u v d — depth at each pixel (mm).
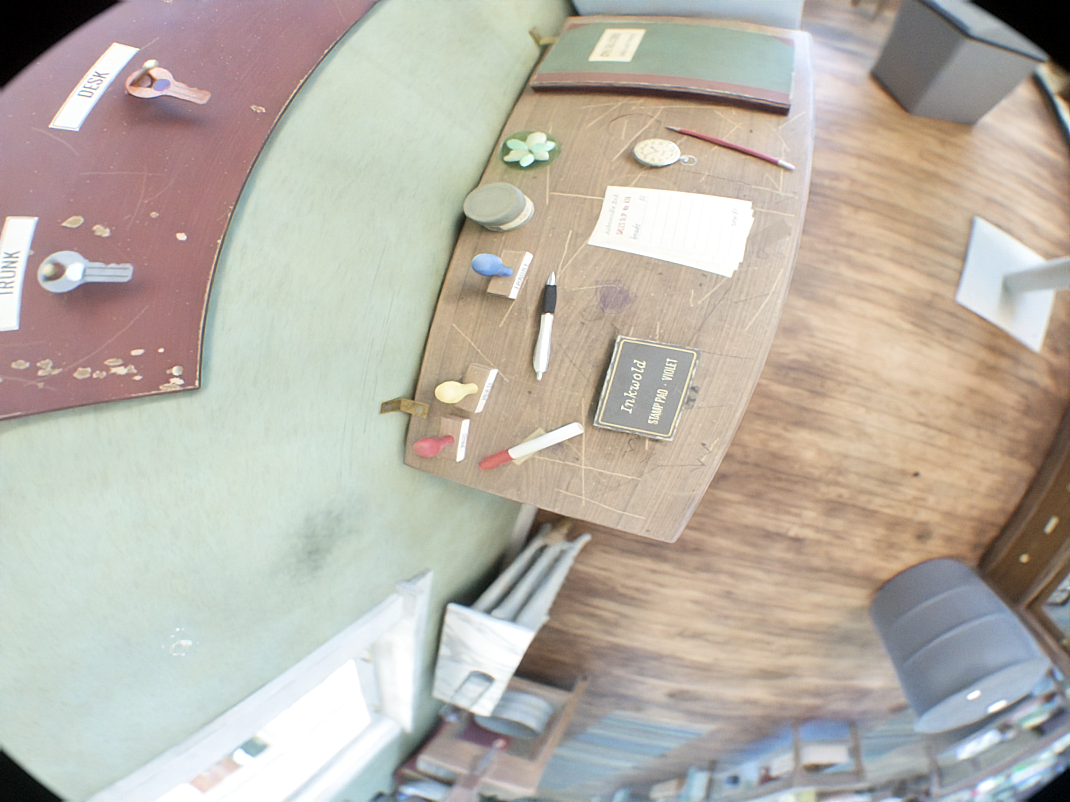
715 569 1287
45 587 105
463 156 345
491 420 440
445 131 296
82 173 66
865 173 782
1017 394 779
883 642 873
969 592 709
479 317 415
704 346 353
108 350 137
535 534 1475
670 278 346
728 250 319
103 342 132
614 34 236
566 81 283
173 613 216
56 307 96
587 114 313
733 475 1196
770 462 1149
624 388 372
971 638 531
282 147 174
